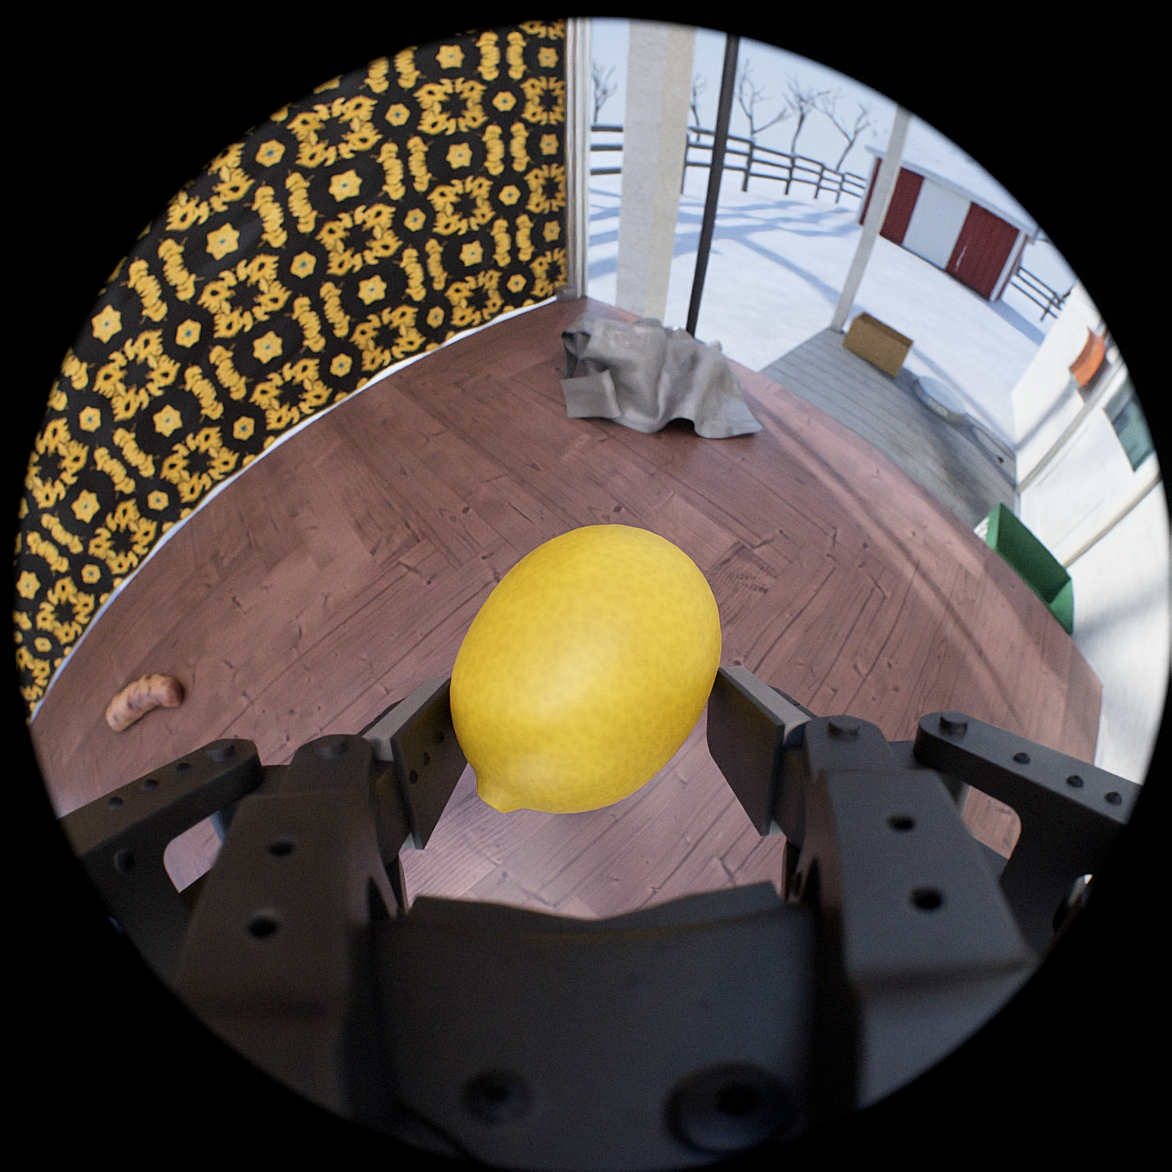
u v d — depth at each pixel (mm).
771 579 383
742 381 543
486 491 428
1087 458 924
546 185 472
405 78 204
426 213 399
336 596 366
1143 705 353
